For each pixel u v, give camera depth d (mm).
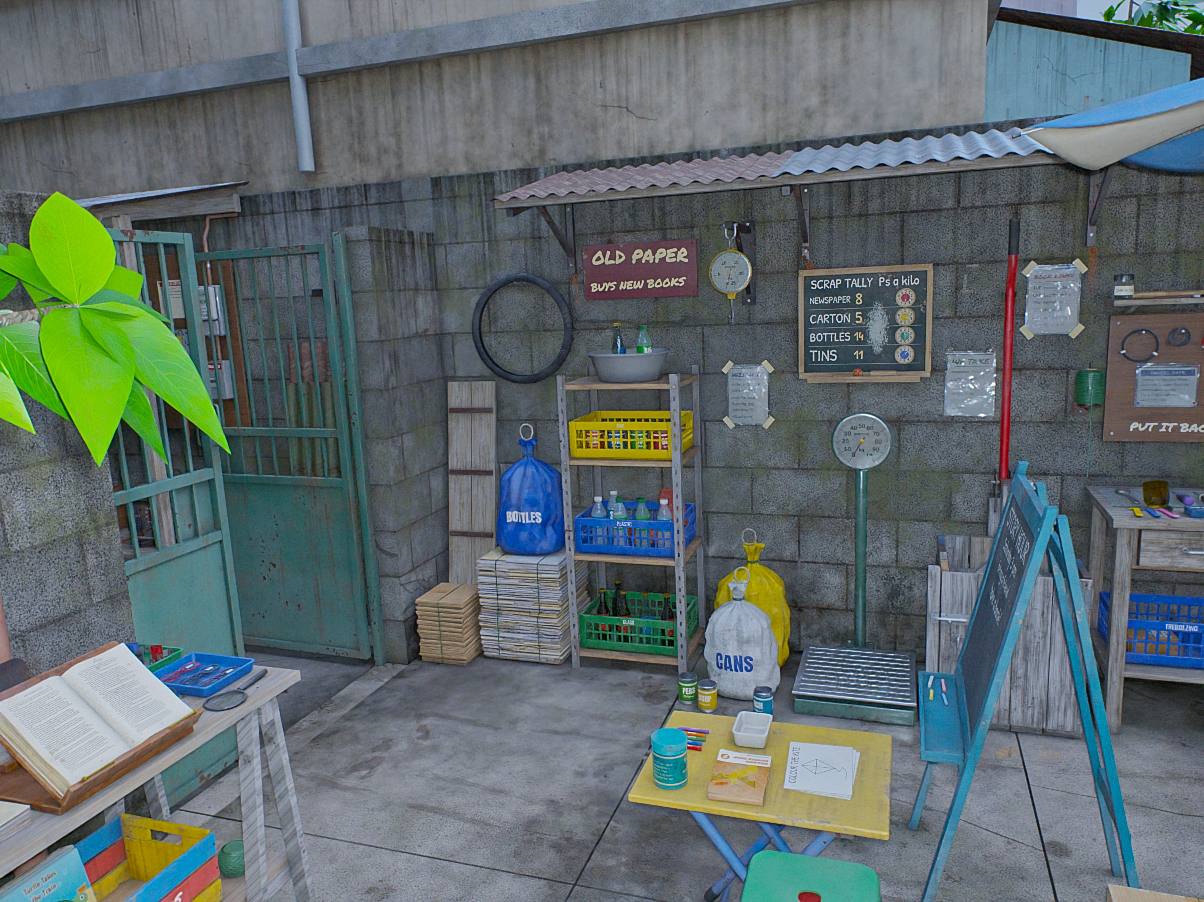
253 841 2141
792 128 3689
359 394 3795
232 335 4598
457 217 4098
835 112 3624
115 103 4713
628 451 3645
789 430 3784
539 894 2428
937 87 3486
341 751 3255
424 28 4048
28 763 1636
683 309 3834
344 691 3758
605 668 3868
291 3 4247
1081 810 2693
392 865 2582
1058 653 3055
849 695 3308
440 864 2576
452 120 4174
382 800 2922
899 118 3551
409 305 3959
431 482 4171
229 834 2772
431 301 4142
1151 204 3200
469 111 4137
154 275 4690
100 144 4871
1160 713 3256
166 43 4608
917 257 3489
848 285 3580
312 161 4403
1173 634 3189
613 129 3934
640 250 3830
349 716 3528
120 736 1766
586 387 3619
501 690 3698
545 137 4042
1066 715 3086
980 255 3414
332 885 2505
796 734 2199
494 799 2897
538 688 3701
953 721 2271
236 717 2022
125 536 4868
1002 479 3261
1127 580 3014
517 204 3314
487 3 4011
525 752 3187
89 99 4740
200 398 836
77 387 746
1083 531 3482
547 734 3310
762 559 3932
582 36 3880
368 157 4353
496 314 4127
